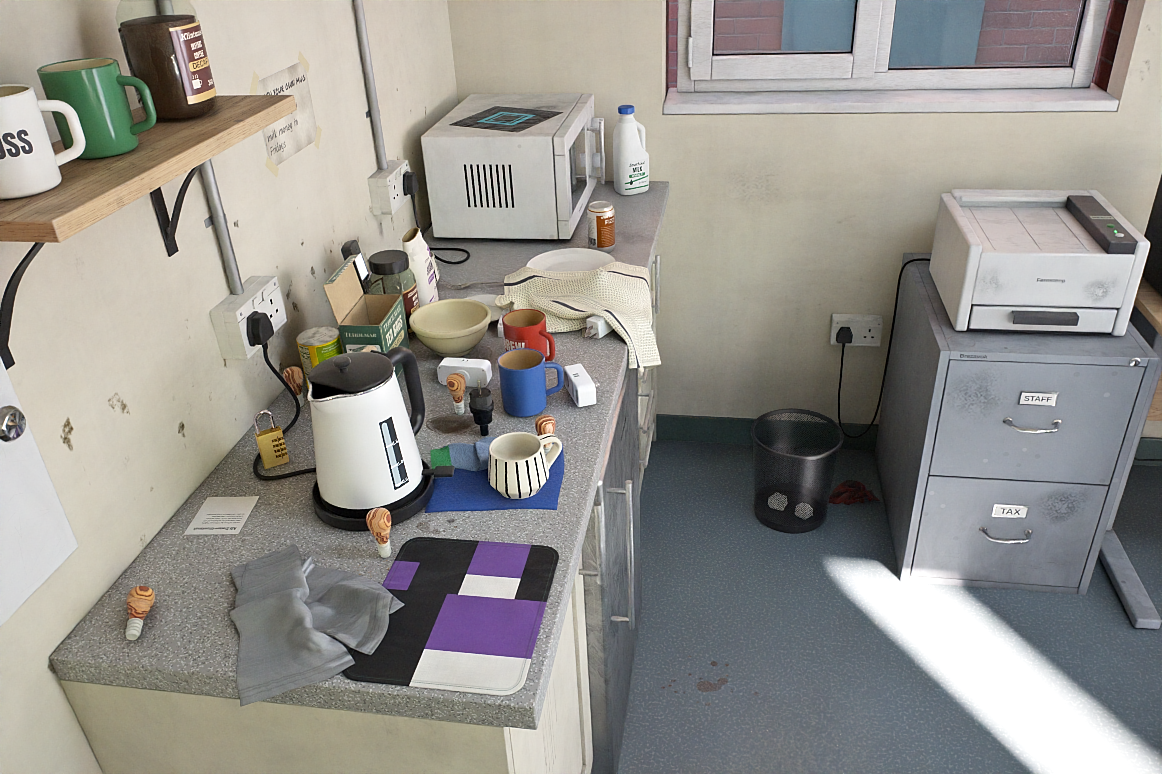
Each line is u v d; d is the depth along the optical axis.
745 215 2.702
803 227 2.691
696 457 3.037
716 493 2.860
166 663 1.112
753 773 1.983
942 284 2.332
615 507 1.705
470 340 1.736
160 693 1.130
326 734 1.116
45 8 1.082
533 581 1.206
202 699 1.122
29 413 1.086
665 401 3.071
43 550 0.912
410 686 1.063
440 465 1.450
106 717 1.174
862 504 2.779
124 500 1.264
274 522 1.346
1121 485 2.479
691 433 3.102
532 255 2.221
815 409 2.992
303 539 1.308
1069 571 2.373
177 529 1.342
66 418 1.147
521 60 2.582
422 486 1.373
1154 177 2.462
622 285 1.962
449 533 1.305
